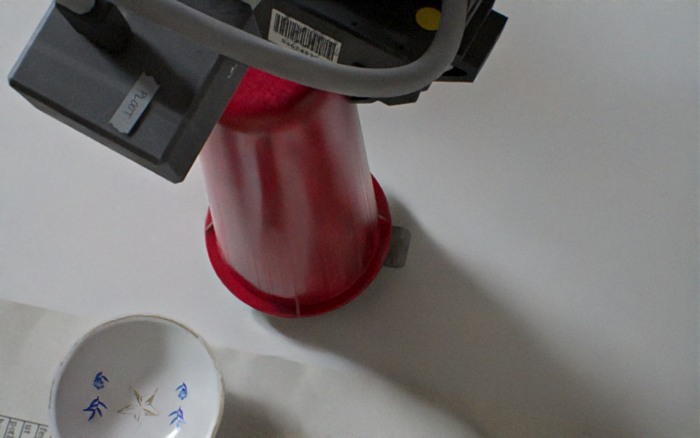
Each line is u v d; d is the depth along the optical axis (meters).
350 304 0.501
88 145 0.535
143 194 0.524
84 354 0.473
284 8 0.298
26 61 0.244
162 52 0.243
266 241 0.427
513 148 0.526
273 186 0.383
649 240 0.507
